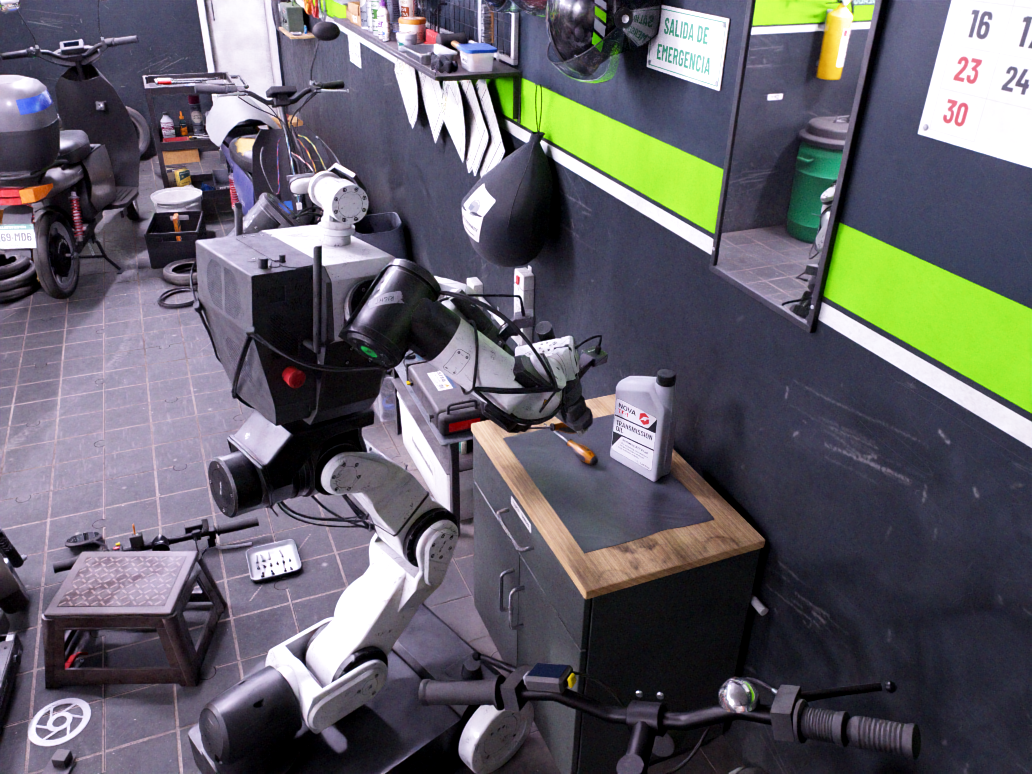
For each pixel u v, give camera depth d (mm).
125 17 6090
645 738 1035
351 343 1324
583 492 1868
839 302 1465
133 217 5204
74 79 4680
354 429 1598
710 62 1672
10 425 3267
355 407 1546
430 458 2848
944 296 1261
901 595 1453
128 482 2966
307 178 3507
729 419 1835
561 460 1972
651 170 1947
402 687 2009
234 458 1513
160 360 3735
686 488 1887
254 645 2335
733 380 1795
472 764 1923
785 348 1619
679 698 1904
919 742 886
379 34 3011
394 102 3854
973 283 1212
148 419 3319
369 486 1651
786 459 1677
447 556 1881
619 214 2121
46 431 3235
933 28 1200
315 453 1579
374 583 1913
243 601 2478
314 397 1462
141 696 2183
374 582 1914
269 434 1530
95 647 2321
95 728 2099
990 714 1323
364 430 3274
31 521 2777
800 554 1690
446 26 3043
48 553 2645
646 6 1771
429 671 2024
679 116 1808
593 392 2446
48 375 3605
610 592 1640
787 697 973
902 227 1311
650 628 1743
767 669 1872
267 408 1449
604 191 2172
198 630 2379
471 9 2793
